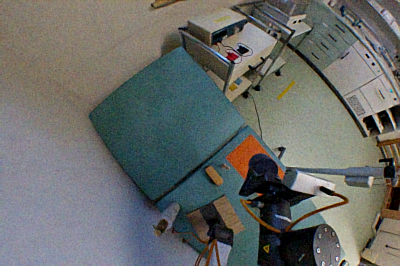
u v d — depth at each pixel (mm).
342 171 348
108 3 286
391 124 686
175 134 505
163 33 613
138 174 467
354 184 284
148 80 500
